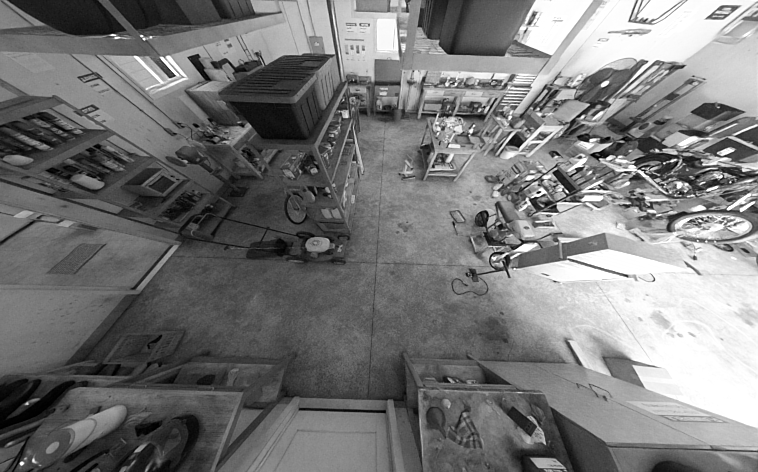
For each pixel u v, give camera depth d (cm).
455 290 222.2
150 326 191.7
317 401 159.5
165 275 225.5
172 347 180.7
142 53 66.0
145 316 197.3
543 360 181.4
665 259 140.1
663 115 435.1
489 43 62.0
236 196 312.1
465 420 97.1
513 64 64.5
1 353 135.2
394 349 184.2
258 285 220.5
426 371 158.2
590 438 85.2
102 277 222.2
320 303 209.5
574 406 105.7
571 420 93.8
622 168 337.6
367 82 455.5
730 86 352.3
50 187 145.3
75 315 167.7
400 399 161.7
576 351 183.7
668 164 312.9
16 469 82.4
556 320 204.1
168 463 76.8
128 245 249.9
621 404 109.4
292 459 111.3
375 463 110.5
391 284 225.0
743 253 262.5
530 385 129.4
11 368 139.3
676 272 243.7
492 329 197.2
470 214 299.4
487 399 102.9
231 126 293.0
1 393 124.6
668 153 312.0
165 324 193.1
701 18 347.0
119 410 94.6
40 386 131.4
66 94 156.1
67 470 84.2
